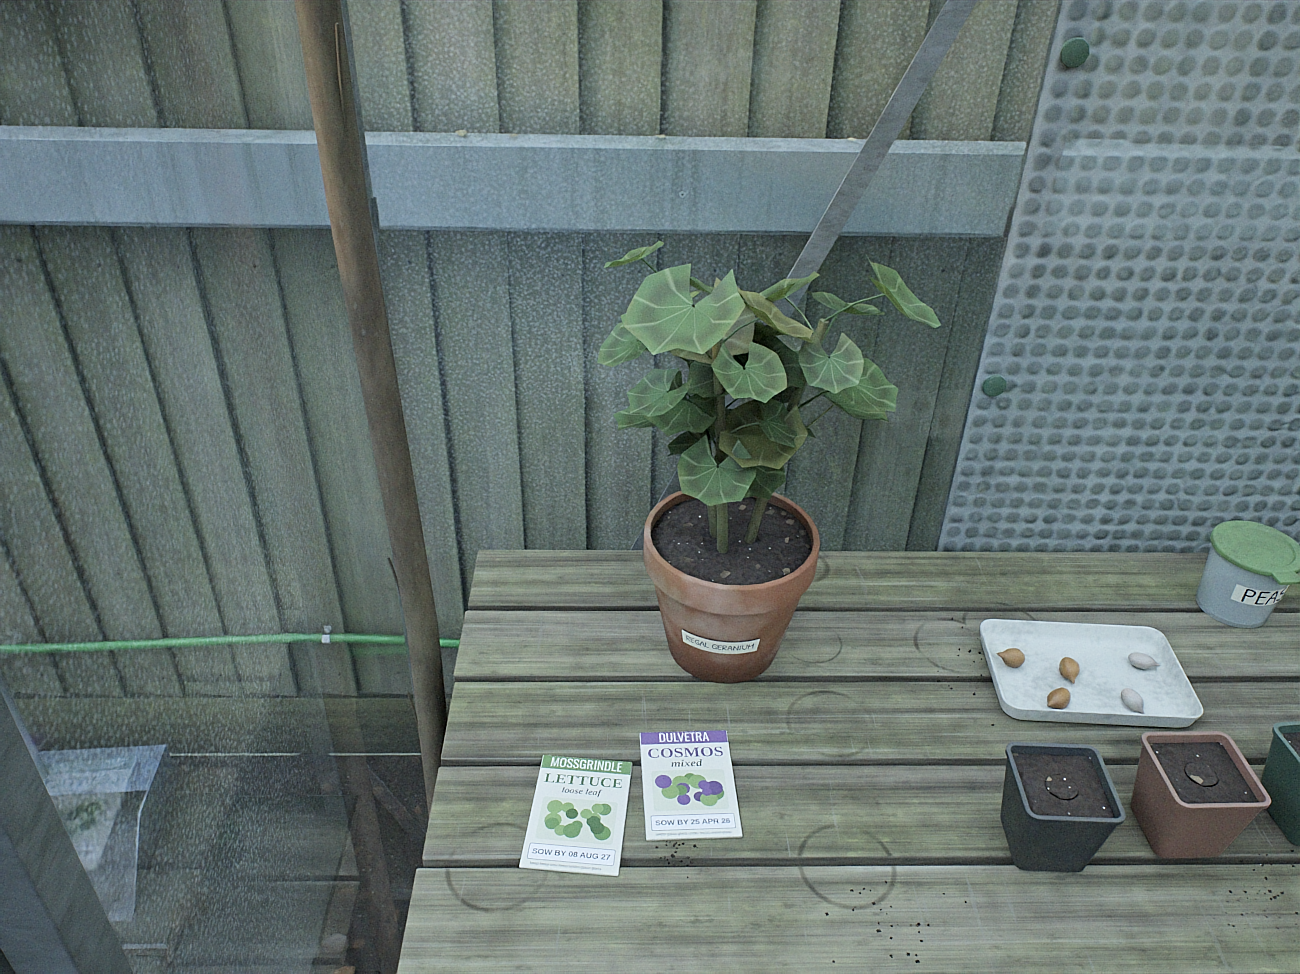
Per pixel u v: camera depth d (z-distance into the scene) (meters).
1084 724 0.944
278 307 1.398
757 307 0.794
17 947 0.424
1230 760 0.823
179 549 1.635
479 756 0.898
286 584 1.686
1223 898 0.799
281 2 1.188
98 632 1.726
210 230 1.343
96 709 1.827
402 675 1.799
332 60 0.664
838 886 0.801
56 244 1.353
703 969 0.743
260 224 1.267
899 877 0.808
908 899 0.793
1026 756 0.821
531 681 0.985
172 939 1.608
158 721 1.847
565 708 0.946
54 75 1.227
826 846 0.830
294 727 1.863
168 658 1.763
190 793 1.831
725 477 0.817
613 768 0.887
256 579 1.671
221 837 1.757
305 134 1.245
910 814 0.858
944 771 0.896
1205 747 0.832
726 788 0.872
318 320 1.418
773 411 0.833
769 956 0.752
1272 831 0.852
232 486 1.567
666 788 0.871
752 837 0.836
